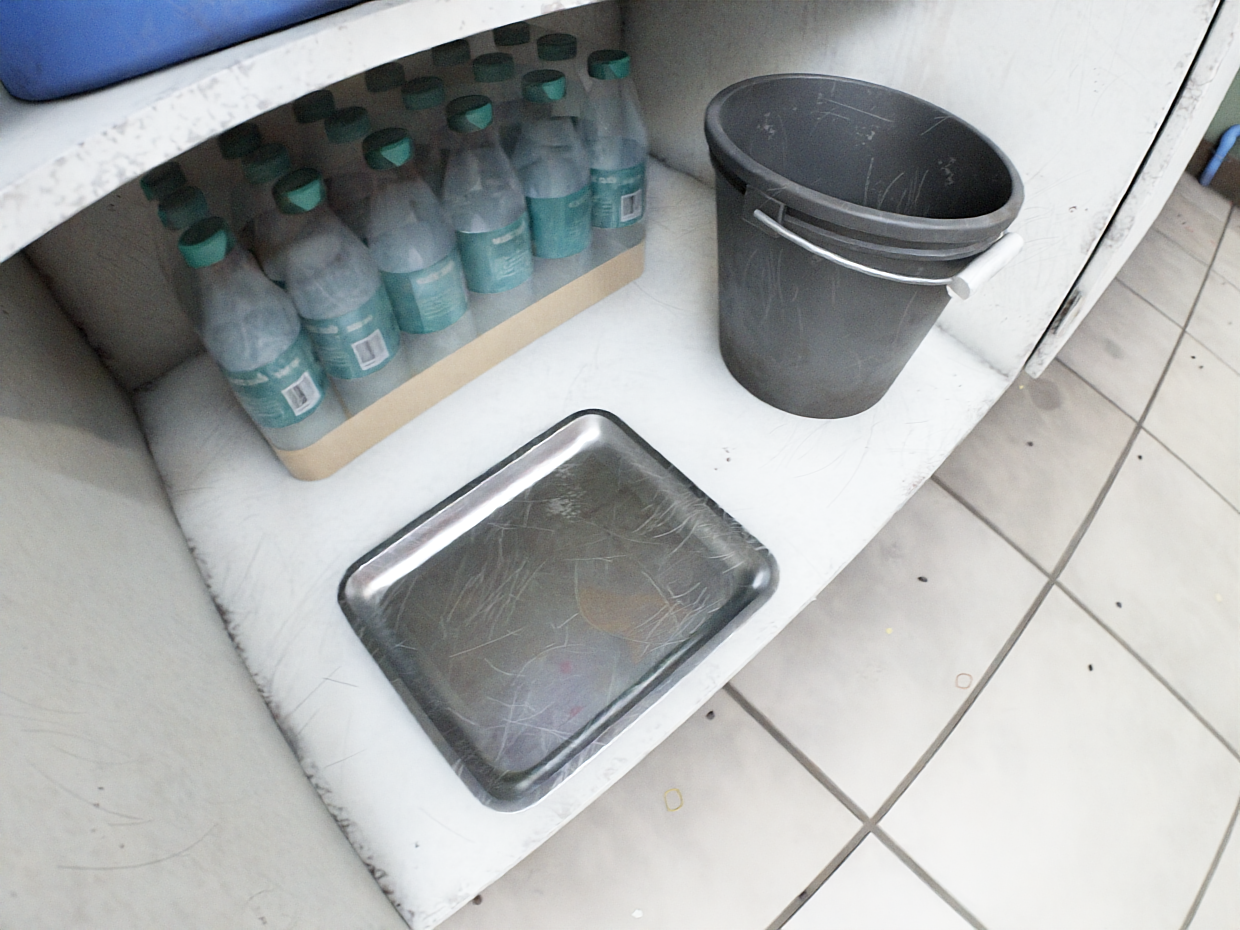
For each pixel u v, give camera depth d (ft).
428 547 1.423
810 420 1.657
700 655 1.247
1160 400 2.207
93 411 1.223
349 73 0.554
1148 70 0.961
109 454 1.186
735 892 1.326
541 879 1.339
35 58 0.427
